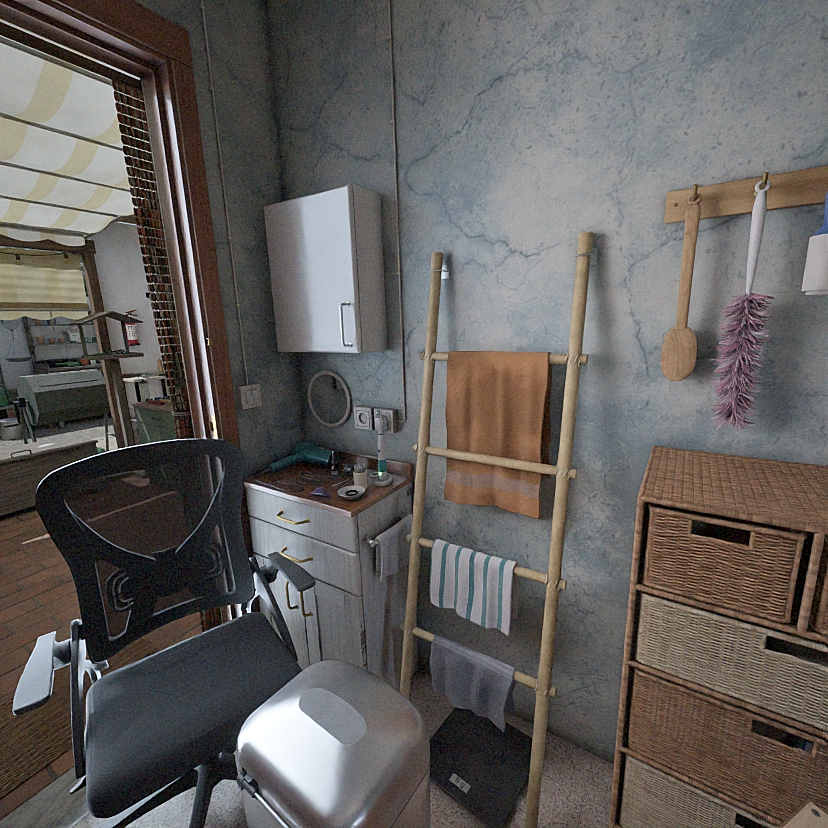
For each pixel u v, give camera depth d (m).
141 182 1.407
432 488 1.468
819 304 0.847
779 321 0.886
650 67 0.919
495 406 1.169
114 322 4.550
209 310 1.367
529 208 1.112
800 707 0.697
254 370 1.542
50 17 1.017
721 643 0.743
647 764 0.864
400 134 1.271
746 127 0.855
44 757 1.370
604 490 1.150
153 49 1.167
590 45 0.970
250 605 1.434
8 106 1.823
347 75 1.330
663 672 0.808
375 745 0.756
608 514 1.157
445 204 1.237
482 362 1.157
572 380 1.029
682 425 1.019
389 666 1.493
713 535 0.954
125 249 4.575
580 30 0.975
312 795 0.691
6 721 1.498
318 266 1.355
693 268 0.894
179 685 1.070
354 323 1.321
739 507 0.708
